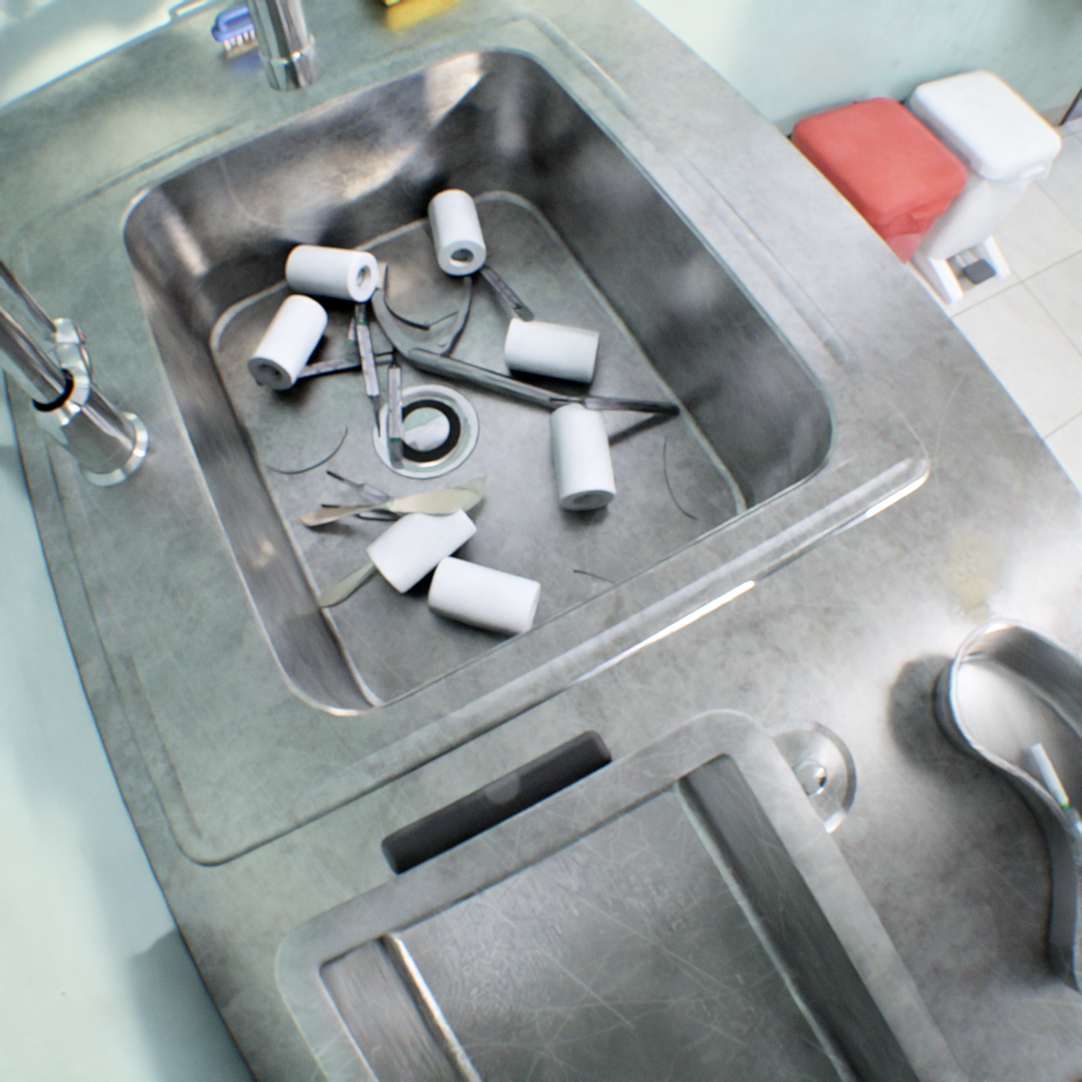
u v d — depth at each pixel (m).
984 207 1.421
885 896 0.388
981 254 1.638
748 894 0.307
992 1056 0.350
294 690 0.432
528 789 0.279
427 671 0.607
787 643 0.439
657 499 0.654
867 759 0.415
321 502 0.657
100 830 0.368
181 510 0.470
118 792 0.412
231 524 0.492
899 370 0.500
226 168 0.597
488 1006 0.296
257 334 0.718
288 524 0.650
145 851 0.405
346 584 0.626
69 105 0.622
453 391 0.690
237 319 0.725
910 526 0.462
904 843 0.397
